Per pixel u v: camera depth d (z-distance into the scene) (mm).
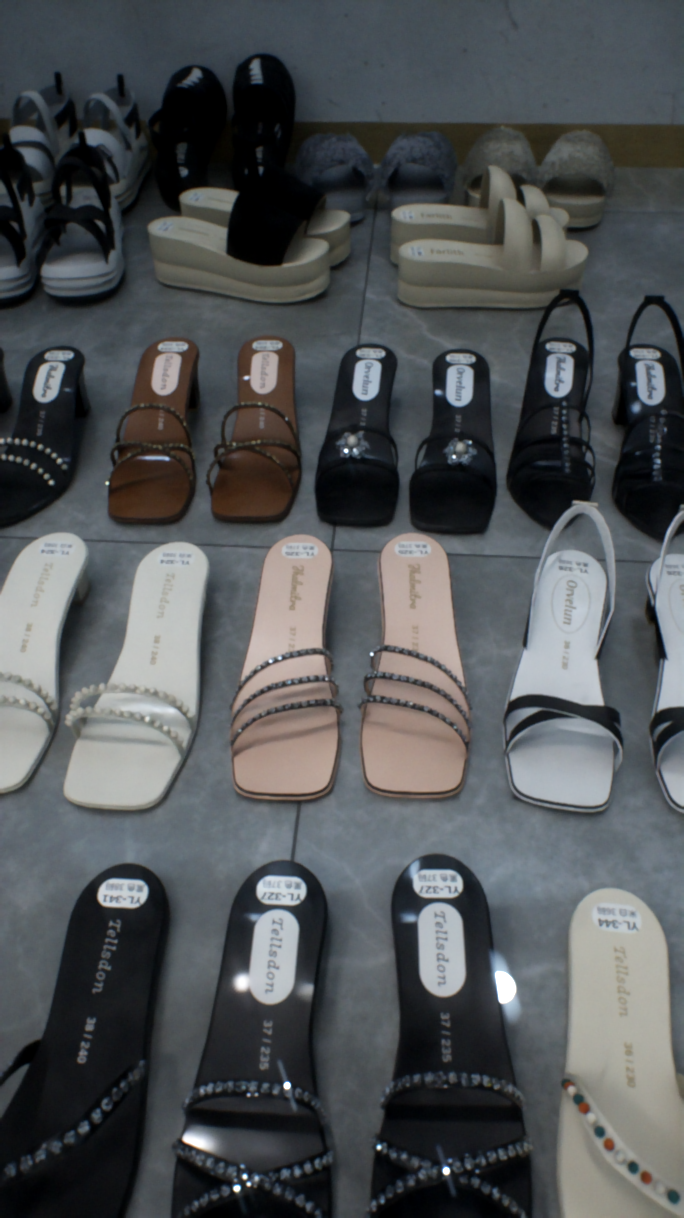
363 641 750
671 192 1419
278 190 1183
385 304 1169
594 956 546
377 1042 525
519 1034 527
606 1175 469
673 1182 467
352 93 1454
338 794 645
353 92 1453
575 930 557
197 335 1118
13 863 610
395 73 1429
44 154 1365
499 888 592
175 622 727
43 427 929
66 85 1477
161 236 1161
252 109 1313
